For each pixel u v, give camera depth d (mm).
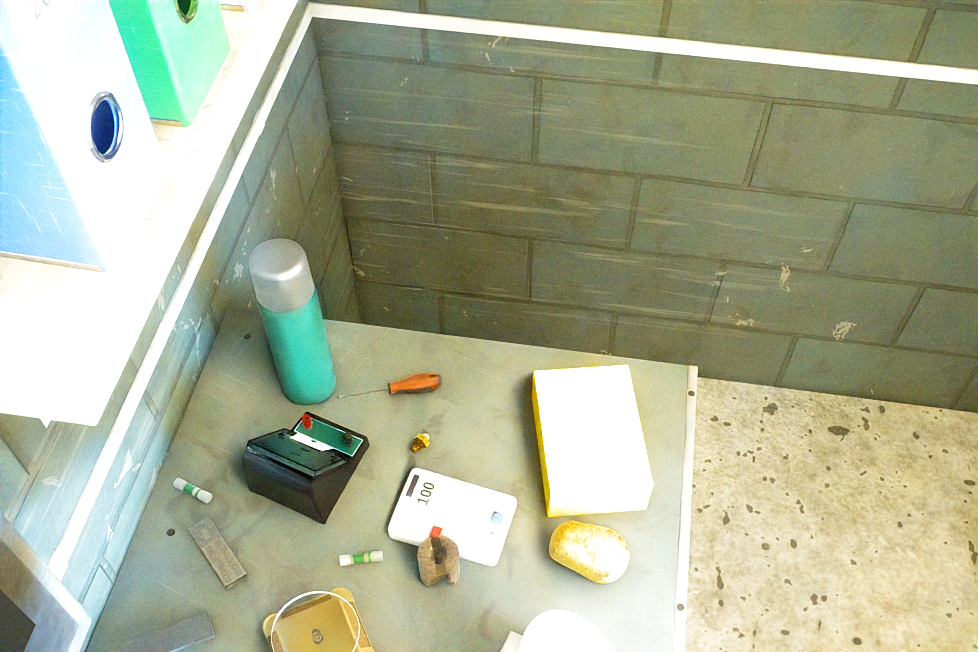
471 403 1357
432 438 1323
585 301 2150
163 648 1140
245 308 1533
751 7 1524
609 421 1264
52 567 1040
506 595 1193
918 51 1542
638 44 1603
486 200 1948
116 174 483
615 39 1602
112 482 1162
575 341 2269
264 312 1200
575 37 1611
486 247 2058
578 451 1237
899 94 1609
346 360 1398
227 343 1414
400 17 1631
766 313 2091
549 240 2012
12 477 952
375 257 2138
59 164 436
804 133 1701
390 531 1221
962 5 1470
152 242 507
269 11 626
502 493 1261
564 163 1839
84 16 434
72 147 441
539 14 1591
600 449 1239
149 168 514
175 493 1270
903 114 1639
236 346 1411
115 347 478
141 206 513
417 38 1664
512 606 1185
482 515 1237
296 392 1327
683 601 1190
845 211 1829
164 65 525
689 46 1592
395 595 1191
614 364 1399
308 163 1756
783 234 1900
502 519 1239
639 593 1196
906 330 2067
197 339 1360
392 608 1182
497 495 1258
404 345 1415
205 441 1317
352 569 1211
